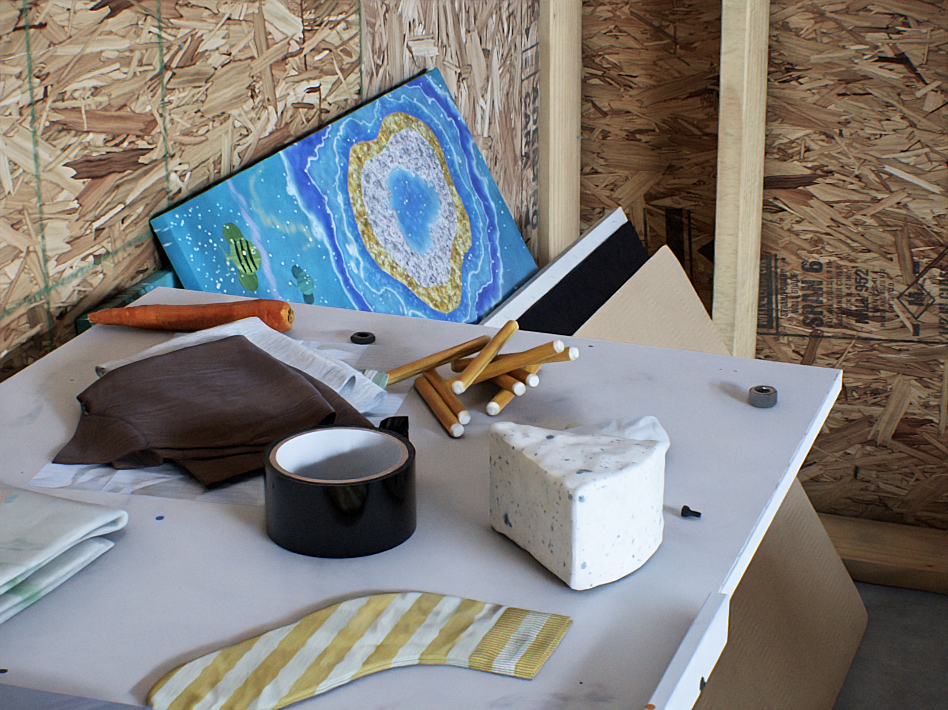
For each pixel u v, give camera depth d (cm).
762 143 271.7
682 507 117.4
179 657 101.7
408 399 136.5
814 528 260.8
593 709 96.4
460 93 239.0
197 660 100.6
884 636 260.1
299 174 191.0
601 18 276.0
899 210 269.2
